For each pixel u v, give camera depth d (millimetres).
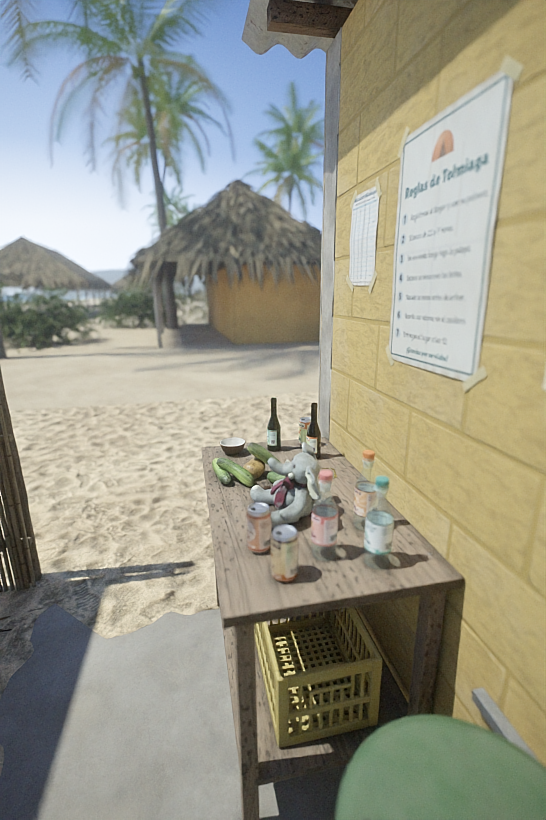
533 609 775
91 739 1367
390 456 1297
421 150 1023
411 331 1125
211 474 1526
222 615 861
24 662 1656
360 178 1375
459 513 974
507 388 801
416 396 1125
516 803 649
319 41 1744
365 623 1585
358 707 1229
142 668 1624
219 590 933
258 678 1337
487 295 839
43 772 1275
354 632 1295
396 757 717
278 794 1212
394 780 683
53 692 1530
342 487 1413
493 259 817
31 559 2107
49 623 1851
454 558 1005
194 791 1221
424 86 1000
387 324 1262
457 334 933
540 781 680
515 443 790
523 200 737
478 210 841
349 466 1581
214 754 1318
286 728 1110
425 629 1043
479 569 917
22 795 1217
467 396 921
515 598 818
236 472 1434
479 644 933
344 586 940
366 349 1418
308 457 1197
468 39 843
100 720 1428
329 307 1744
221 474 1441
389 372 1265
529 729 804
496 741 742
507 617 843
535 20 689
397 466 1256
